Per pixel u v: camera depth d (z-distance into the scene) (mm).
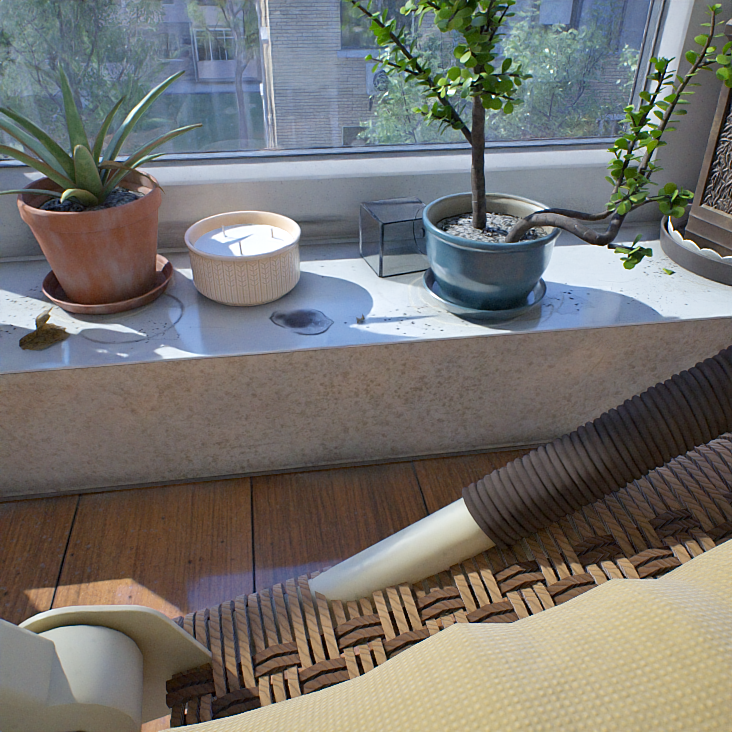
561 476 278
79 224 735
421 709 144
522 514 281
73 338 767
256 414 797
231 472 841
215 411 785
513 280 770
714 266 884
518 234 774
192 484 833
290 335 777
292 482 838
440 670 153
